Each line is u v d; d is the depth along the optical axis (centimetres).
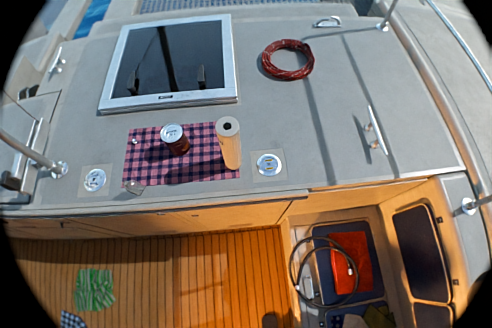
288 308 143.6
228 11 149.1
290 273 113.1
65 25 160.5
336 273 106.4
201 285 148.6
